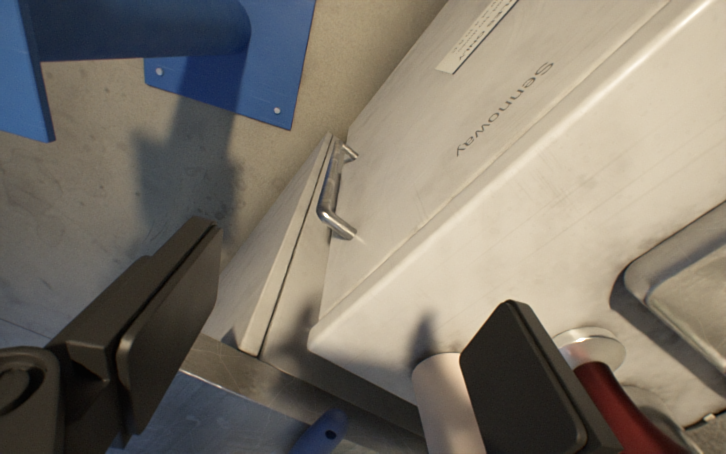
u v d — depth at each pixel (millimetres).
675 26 125
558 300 204
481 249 183
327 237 459
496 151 185
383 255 227
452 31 486
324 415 223
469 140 222
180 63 888
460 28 453
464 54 356
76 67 908
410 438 298
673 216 170
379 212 286
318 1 818
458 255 186
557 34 206
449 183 209
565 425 61
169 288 56
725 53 129
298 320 306
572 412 61
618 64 137
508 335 83
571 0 218
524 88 201
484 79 265
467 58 338
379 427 282
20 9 241
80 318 53
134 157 1051
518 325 80
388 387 259
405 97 488
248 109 952
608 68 141
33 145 1034
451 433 185
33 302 1427
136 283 53
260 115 961
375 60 889
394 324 218
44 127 288
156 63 889
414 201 238
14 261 1299
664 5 143
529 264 189
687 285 192
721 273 187
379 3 818
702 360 235
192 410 230
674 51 128
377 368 246
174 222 1187
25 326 1515
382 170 357
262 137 1010
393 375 250
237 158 1049
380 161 387
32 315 1473
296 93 926
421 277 195
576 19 197
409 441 295
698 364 238
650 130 146
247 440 254
